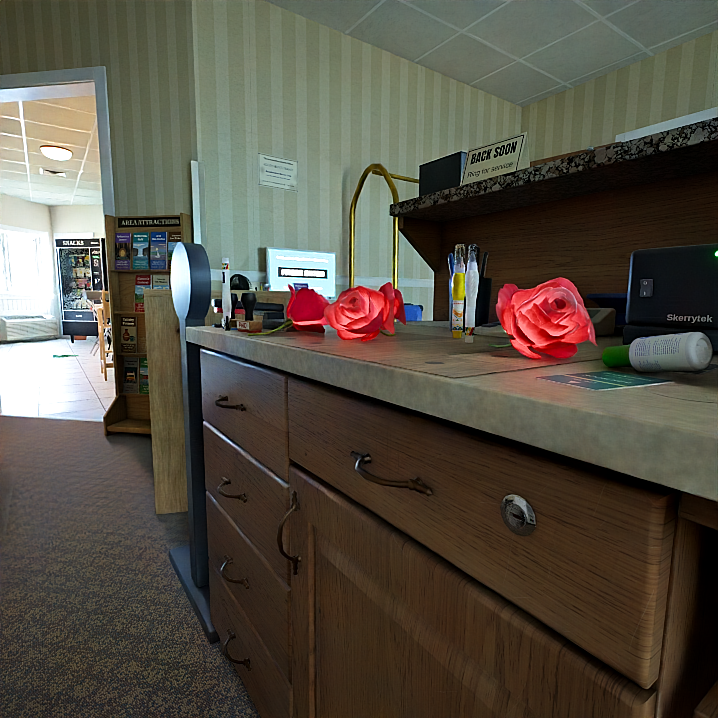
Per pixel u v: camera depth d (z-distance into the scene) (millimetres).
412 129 3448
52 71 2649
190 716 887
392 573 442
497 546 332
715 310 485
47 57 2660
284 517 593
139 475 2091
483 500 340
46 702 915
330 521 537
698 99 3054
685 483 208
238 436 784
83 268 8000
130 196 2686
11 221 8021
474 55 3279
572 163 779
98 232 8692
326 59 2973
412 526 412
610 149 727
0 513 1712
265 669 755
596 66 3416
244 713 894
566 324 453
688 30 2955
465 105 3735
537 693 313
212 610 1009
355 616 506
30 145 5309
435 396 339
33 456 2328
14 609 1186
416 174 3521
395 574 438
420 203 1093
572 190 902
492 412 296
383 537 450
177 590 1270
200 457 1189
